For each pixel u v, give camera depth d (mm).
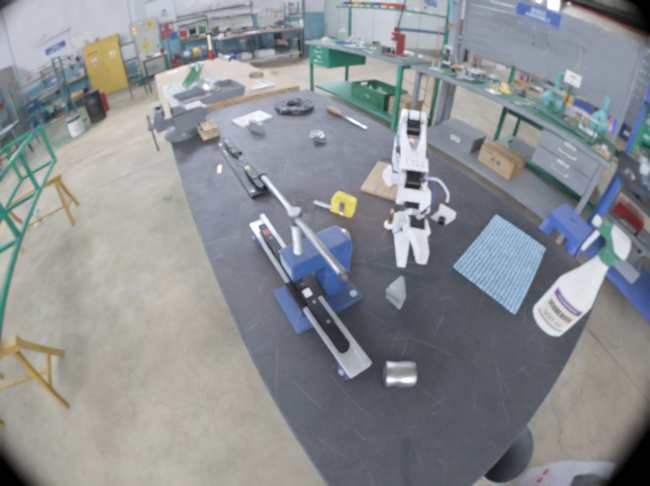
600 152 1083
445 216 495
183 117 1017
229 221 676
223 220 679
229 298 517
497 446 287
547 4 12927
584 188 1248
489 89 1685
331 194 746
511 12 1563
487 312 472
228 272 562
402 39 2331
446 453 298
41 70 4261
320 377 407
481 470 264
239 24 6966
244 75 1819
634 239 1450
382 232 640
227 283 542
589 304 327
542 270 533
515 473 580
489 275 532
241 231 650
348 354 392
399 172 509
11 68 3555
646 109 930
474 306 485
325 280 460
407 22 6091
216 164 880
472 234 628
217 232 649
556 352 384
